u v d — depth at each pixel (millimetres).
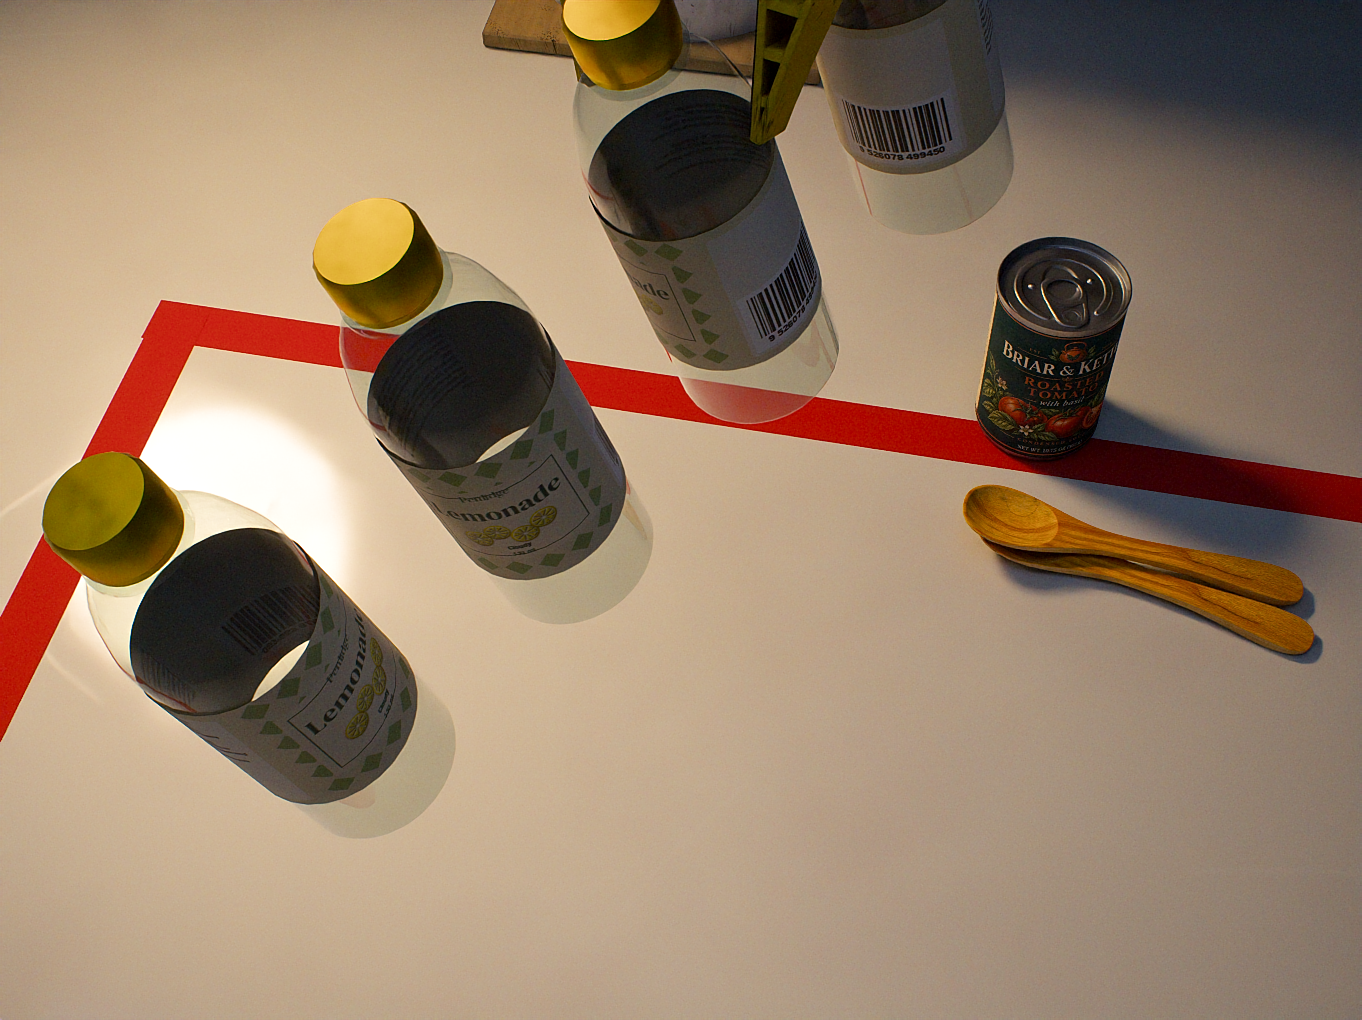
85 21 1193
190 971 781
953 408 976
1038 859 810
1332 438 961
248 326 1019
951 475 948
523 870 809
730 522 930
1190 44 1167
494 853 815
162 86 1150
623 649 882
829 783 835
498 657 880
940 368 994
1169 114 1124
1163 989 772
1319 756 841
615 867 810
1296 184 1083
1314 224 1062
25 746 852
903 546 919
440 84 1149
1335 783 833
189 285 1040
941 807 827
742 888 803
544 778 838
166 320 1022
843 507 935
